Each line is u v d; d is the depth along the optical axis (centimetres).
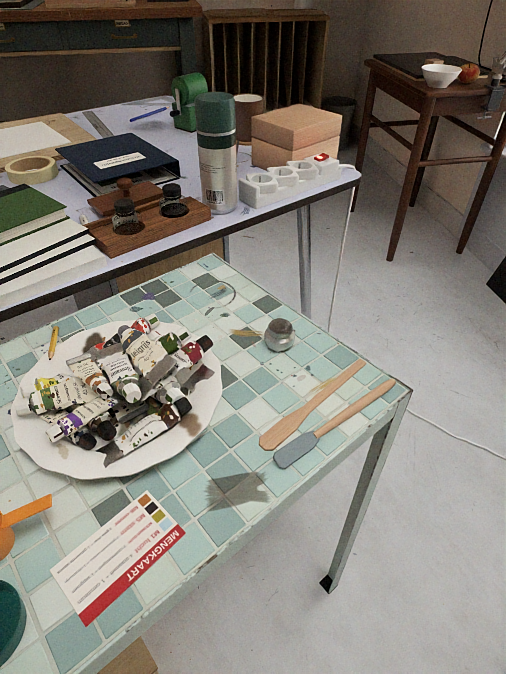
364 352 157.7
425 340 162.4
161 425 45.9
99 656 33.7
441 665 89.4
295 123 86.9
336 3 276.9
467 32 194.6
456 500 115.8
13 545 39.7
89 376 48.4
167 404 47.4
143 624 36.1
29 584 37.3
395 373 150.0
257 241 216.4
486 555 105.4
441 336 164.0
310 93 289.8
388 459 125.0
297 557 105.1
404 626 94.5
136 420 49.3
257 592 99.5
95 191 86.2
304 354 58.0
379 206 244.8
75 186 88.7
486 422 134.6
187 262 117.1
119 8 188.1
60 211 69.9
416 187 236.1
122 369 49.1
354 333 165.4
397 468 122.9
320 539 108.3
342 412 49.5
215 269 73.2
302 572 102.6
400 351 158.0
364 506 71.9
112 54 273.0
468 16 192.7
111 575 37.6
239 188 81.8
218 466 45.7
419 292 184.6
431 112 158.6
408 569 103.1
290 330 56.9
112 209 76.4
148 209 79.1
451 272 195.8
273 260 203.5
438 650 91.3
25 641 34.2
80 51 199.4
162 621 95.3
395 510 113.8
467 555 105.4
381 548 106.7
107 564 38.3
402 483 119.5
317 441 47.3
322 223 230.2
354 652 91.1
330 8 278.1
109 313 64.5
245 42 274.1
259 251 209.4
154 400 51.4
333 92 312.3
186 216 73.7
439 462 124.3
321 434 47.7
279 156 89.5
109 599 36.2
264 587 100.3
